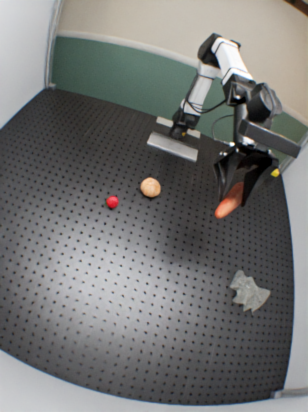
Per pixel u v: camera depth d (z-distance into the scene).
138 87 1.336
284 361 0.529
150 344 0.495
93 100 0.941
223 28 0.926
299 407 0.236
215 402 0.426
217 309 0.590
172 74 1.227
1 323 0.404
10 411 0.093
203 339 0.533
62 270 0.536
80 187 0.683
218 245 0.708
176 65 1.175
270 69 1.043
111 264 0.585
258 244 0.755
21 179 0.635
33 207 0.601
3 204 0.573
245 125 0.350
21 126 0.751
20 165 0.660
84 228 0.617
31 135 0.740
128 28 1.020
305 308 0.594
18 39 0.522
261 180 0.448
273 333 0.582
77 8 0.903
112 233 0.633
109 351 0.459
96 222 0.637
